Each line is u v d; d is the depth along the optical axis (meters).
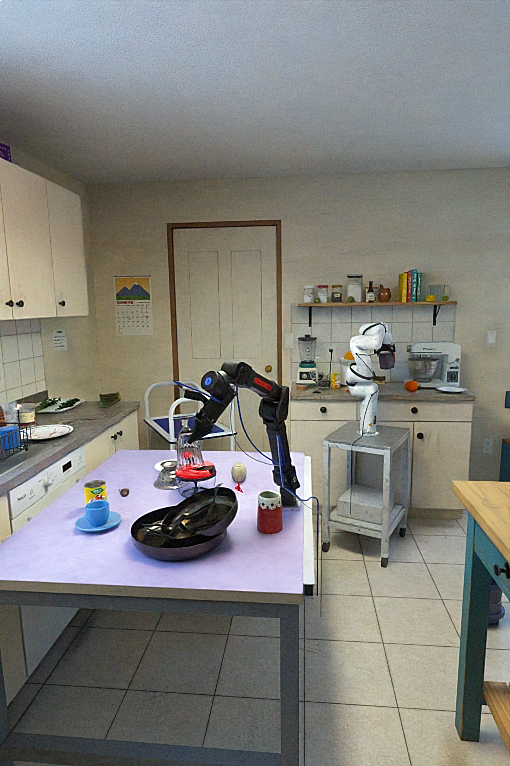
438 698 1.852
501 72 1.965
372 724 1.742
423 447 3.236
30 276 2.328
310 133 2.643
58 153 2.924
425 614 2.348
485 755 1.617
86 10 1.511
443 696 1.861
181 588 1.270
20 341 2.804
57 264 2.583
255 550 1.456
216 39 1.688
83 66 1.865
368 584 2.604
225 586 1.273
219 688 1.916
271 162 3.178
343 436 2.858
